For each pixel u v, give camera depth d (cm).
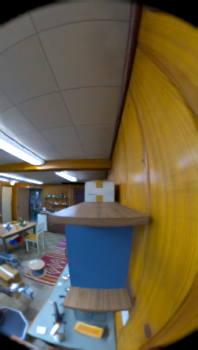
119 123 59.8
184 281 6.4
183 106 9.3
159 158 19.2
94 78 31.3
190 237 8.9
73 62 22.7
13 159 125.8
